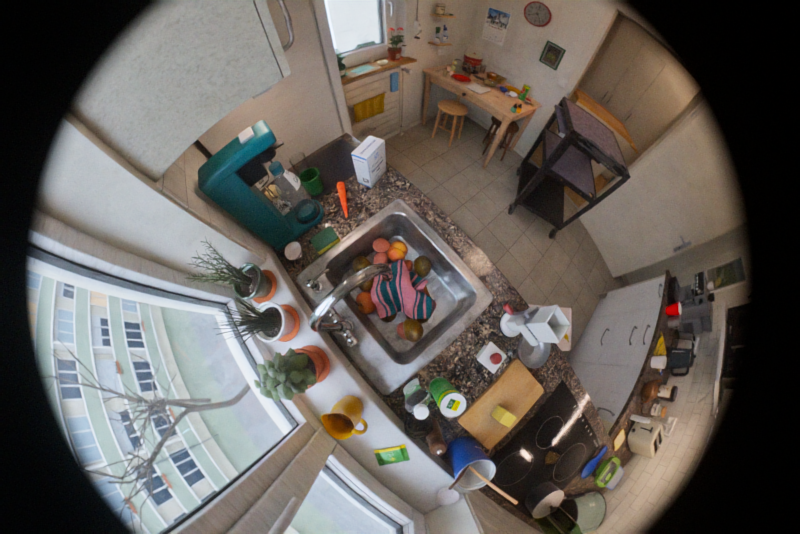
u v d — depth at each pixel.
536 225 1.717
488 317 0.648
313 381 0.396
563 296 1.531
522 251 1.652
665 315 0.564
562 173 1.100
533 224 1.720
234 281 0.420
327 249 0.719
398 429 0.466
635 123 0.919
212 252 0.364
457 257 0.700
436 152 1.958
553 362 0.591
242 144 0.342
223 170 0.340
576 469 0.428
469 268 0.690
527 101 1.186
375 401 0.503
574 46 0.535
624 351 0.774
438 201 1.794
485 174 1.875
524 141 1.781
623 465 0.353
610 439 0.442
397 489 0.408
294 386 0.341
